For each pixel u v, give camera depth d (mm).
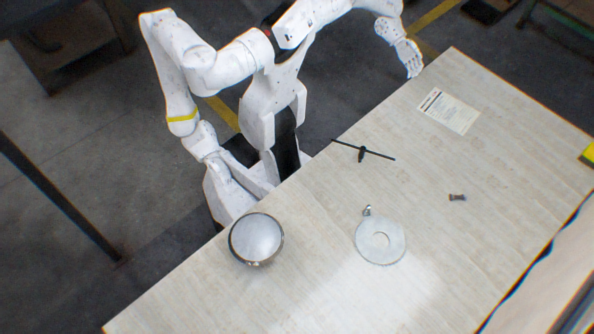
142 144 2656
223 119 2756
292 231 1520
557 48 3099
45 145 2646
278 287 1421
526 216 1558
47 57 2778
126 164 2583
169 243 2337
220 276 1438
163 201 2463
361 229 1519
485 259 1476
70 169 2563
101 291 2205
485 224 1540
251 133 1576
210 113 2780
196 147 1436
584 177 1641
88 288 2212
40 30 2899
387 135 1730
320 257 1473
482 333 1321
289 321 1367
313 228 1526
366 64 3006
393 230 1518
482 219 1550
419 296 1411
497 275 1448
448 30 3183
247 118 1515
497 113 1790
